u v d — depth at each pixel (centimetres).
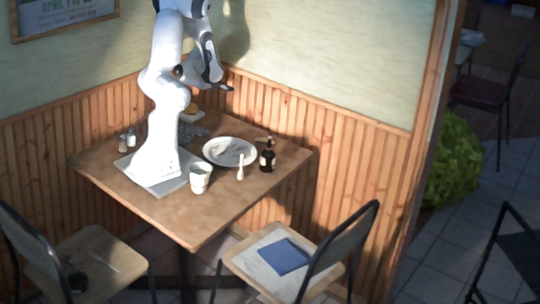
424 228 251.7
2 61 179.6
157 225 162.7
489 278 210.9
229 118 230.9
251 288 219.3
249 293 216.6
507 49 498.0
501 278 209.5
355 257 172.6
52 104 197.7
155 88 178.4
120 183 183.5
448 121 260.9
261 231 196.2
